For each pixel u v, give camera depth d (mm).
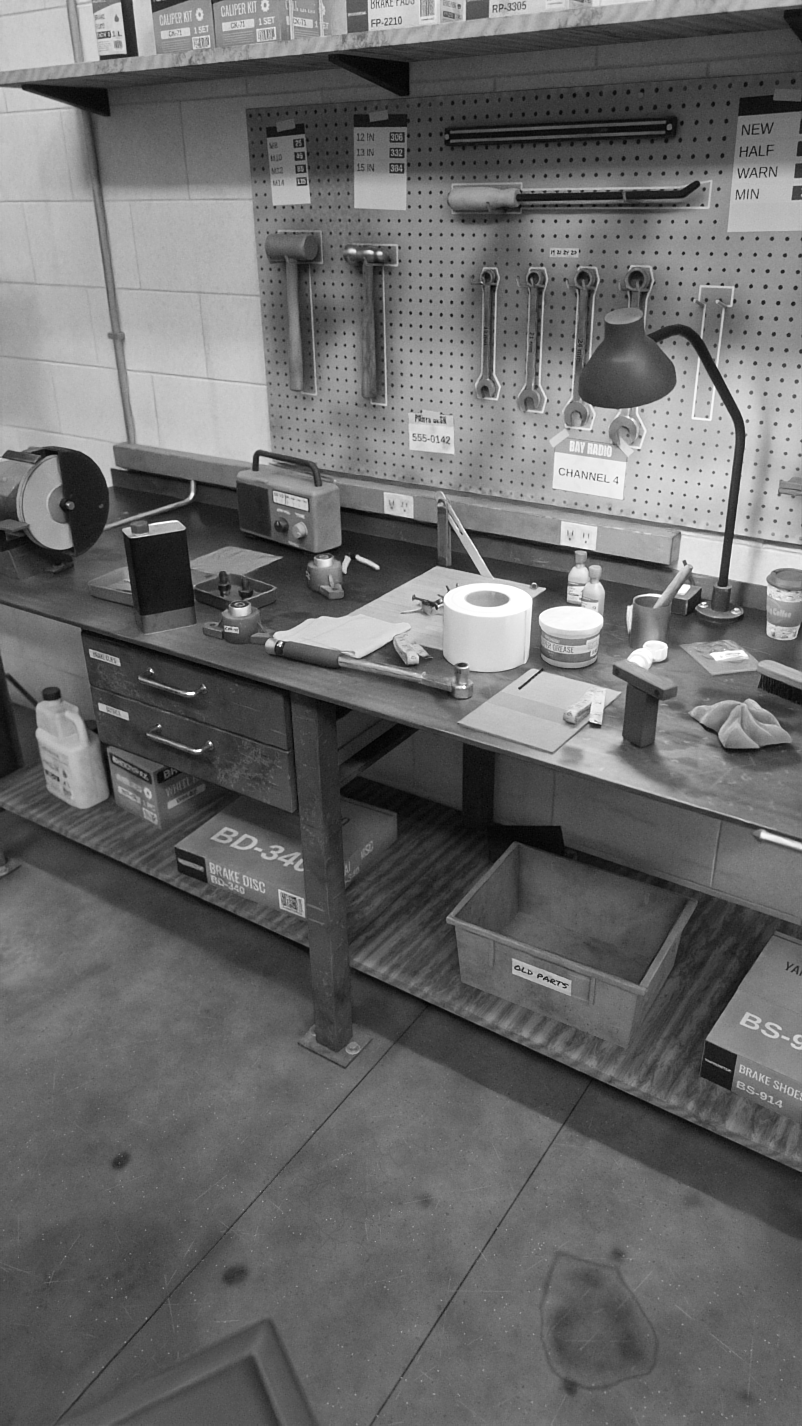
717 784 1441
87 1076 2160
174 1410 863
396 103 2021
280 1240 1818
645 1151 1968
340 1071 2159
